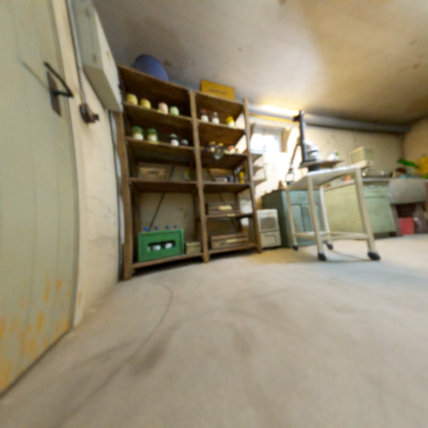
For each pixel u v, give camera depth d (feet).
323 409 1.063
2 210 1.413
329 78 6.998
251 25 4.972
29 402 1.354
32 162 1.718
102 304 2.718
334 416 1.036
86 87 3.158
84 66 3.083
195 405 1.108
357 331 1.660
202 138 5.850
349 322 1.781
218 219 6.415
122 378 1.361
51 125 2.056
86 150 2.762
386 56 6.644
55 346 1.903
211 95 5.250
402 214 8.537
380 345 1.514
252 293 2.438
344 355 1.402
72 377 1.470
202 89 5.390
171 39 5.075
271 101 7.575
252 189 5.452
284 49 5.661
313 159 4.724
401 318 1.875
